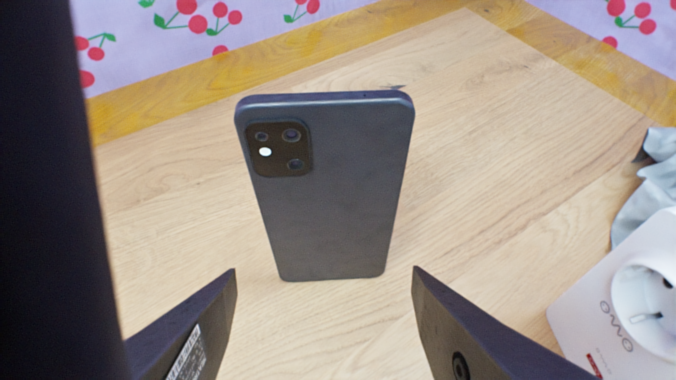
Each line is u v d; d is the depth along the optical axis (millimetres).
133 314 268
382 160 183
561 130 384
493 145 371
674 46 425
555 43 480
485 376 79
